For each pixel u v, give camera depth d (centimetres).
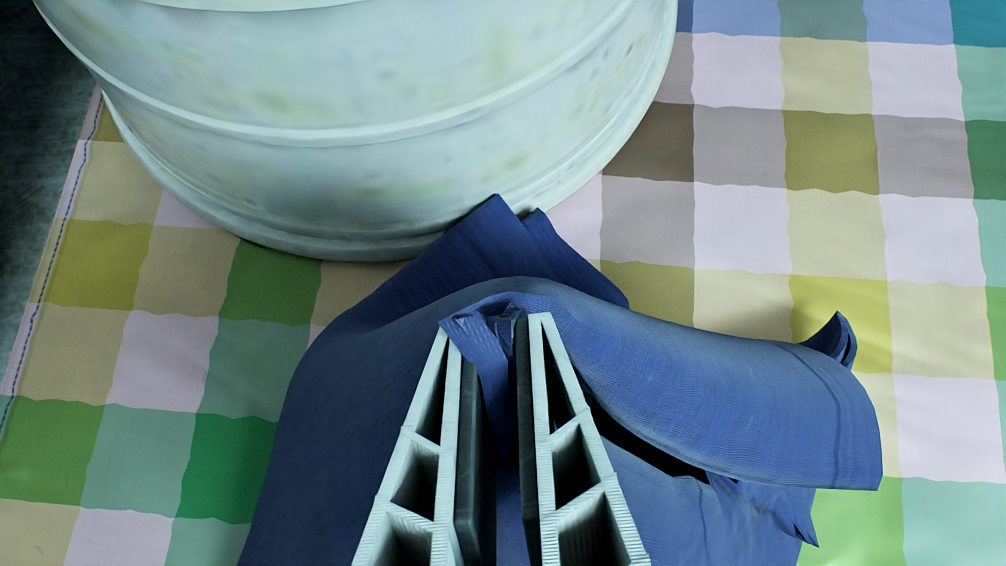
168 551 27.0
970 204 30.8
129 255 30.8
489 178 27.2
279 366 29.2
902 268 30.0
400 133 23.0
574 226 30.9
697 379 14.1
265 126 22.5
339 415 17.0
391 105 21.7
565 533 7.3
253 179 26.0
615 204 31.1
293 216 28.2
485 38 20.4
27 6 35.2
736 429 15.3
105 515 27.5
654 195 31.2
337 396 17.7
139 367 29.3
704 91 32.8
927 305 29.4
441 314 13.2
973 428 27.9
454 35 19.7
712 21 34.0
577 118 27.3
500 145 25.6
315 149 23.6
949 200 30.9
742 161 31.7
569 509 7.3
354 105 21.4
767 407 16.0
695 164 31.7
